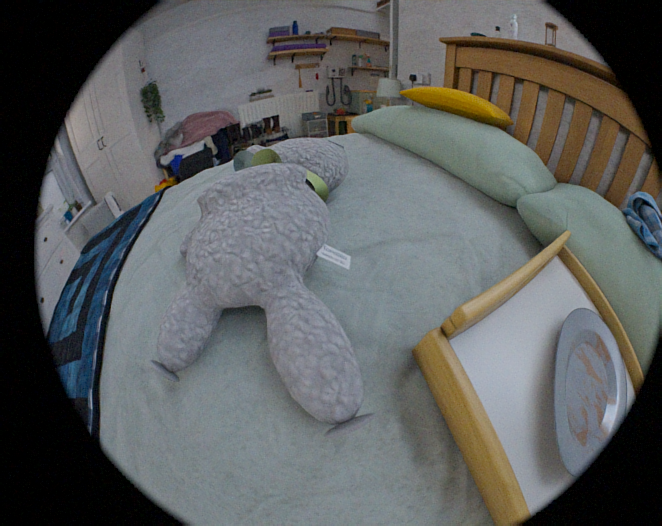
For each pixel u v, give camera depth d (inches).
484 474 2.02
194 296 5.50
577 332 3.91
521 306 5.94
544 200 8.65
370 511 2.09
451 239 10.53
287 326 4.99
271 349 4.94
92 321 4.32
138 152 35.60
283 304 5.63
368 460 3.68
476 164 13.16
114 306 6.08
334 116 78.81
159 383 4.32
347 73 72.38
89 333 3.66
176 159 52.02
